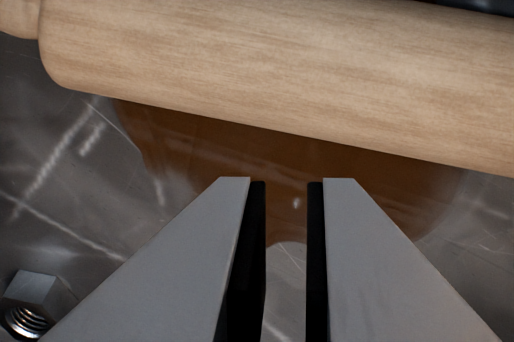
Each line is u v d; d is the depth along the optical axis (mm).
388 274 78
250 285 81
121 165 305
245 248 87
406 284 76
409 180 277
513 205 276
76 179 316
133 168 305
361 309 71
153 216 320
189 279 77
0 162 319
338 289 75
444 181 276
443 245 295
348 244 85
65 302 360
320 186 105
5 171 322
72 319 70
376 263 81
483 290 305
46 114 297
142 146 295
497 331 318
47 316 352
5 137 309
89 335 67
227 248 85
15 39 277
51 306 352
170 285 76
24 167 318
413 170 274
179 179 303
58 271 356
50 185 321
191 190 305
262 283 103
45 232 341
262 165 288
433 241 295
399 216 289
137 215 321
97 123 294
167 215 317
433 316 70
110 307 72
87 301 73
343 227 90
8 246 353
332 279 77
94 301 73
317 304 77
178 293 75
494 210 279
